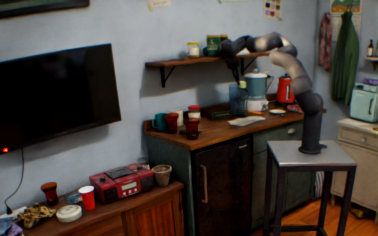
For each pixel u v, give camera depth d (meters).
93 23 1.655
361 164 2.491
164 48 1.978
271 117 2.239
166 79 2.032
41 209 1.675
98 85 1.719
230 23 2.186
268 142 1.957
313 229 2.272
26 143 1.611
